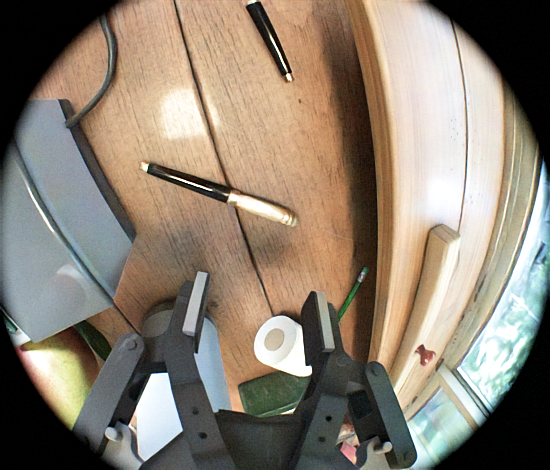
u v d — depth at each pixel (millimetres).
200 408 65
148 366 83
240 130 177
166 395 135
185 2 112
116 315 220
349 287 294
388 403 83
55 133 97
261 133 182
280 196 212
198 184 176
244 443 63
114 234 145
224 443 57
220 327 265
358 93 185
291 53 156
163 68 137
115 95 134
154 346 87
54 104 96
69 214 100
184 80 146
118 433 51
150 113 150
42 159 82
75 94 120
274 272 249
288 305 277
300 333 249
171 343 85
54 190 90
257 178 199
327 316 119
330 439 64
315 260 257
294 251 244
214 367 179
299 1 132
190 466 51
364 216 249
